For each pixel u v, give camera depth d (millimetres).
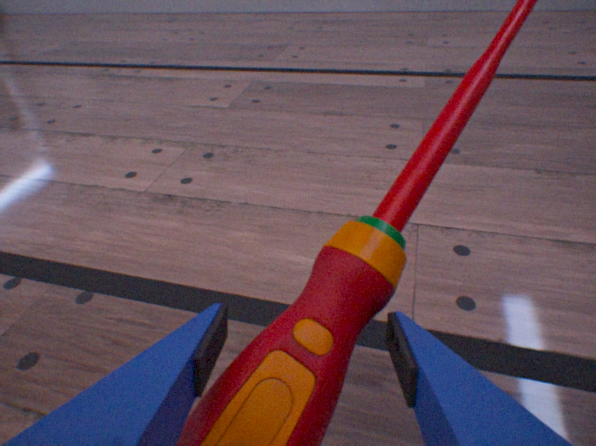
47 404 180
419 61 529
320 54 579
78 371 192
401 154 338
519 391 172
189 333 110
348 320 116
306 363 108
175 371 91
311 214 280
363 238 122
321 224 270
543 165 312
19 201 314
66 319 218
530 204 274
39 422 73
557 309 205
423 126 377
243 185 314
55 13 962
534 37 585
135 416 76
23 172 351
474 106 151
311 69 527
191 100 464
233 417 102
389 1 762
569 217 261
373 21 720
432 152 141
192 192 310
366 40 623
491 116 386
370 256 119
